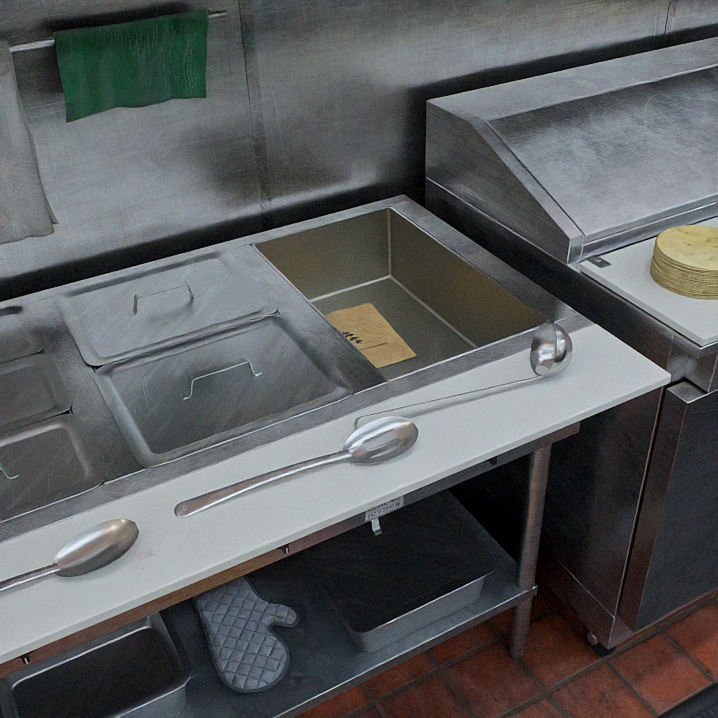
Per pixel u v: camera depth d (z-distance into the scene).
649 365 1.283
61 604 0.954
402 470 1.114
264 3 1.512
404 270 1.787
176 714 1.548
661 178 1.586
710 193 1.579
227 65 1.534
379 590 1.644
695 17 2.024
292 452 1.149
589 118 1.667
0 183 1.383
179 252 1.670
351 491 1.085
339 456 1.121
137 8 1.414
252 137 1.626
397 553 1.718
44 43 1.321
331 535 1.325
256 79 1.571
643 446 1.446
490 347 1.338
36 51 1.372
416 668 1.878
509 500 1.907
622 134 1.651
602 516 1.612
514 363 1.298
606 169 1.579
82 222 1.546
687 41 2.050
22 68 1.374
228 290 1.507
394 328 1.684
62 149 1.466
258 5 1.508
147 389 1.278
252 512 1.060
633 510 1.523
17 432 1.198
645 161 1.610
